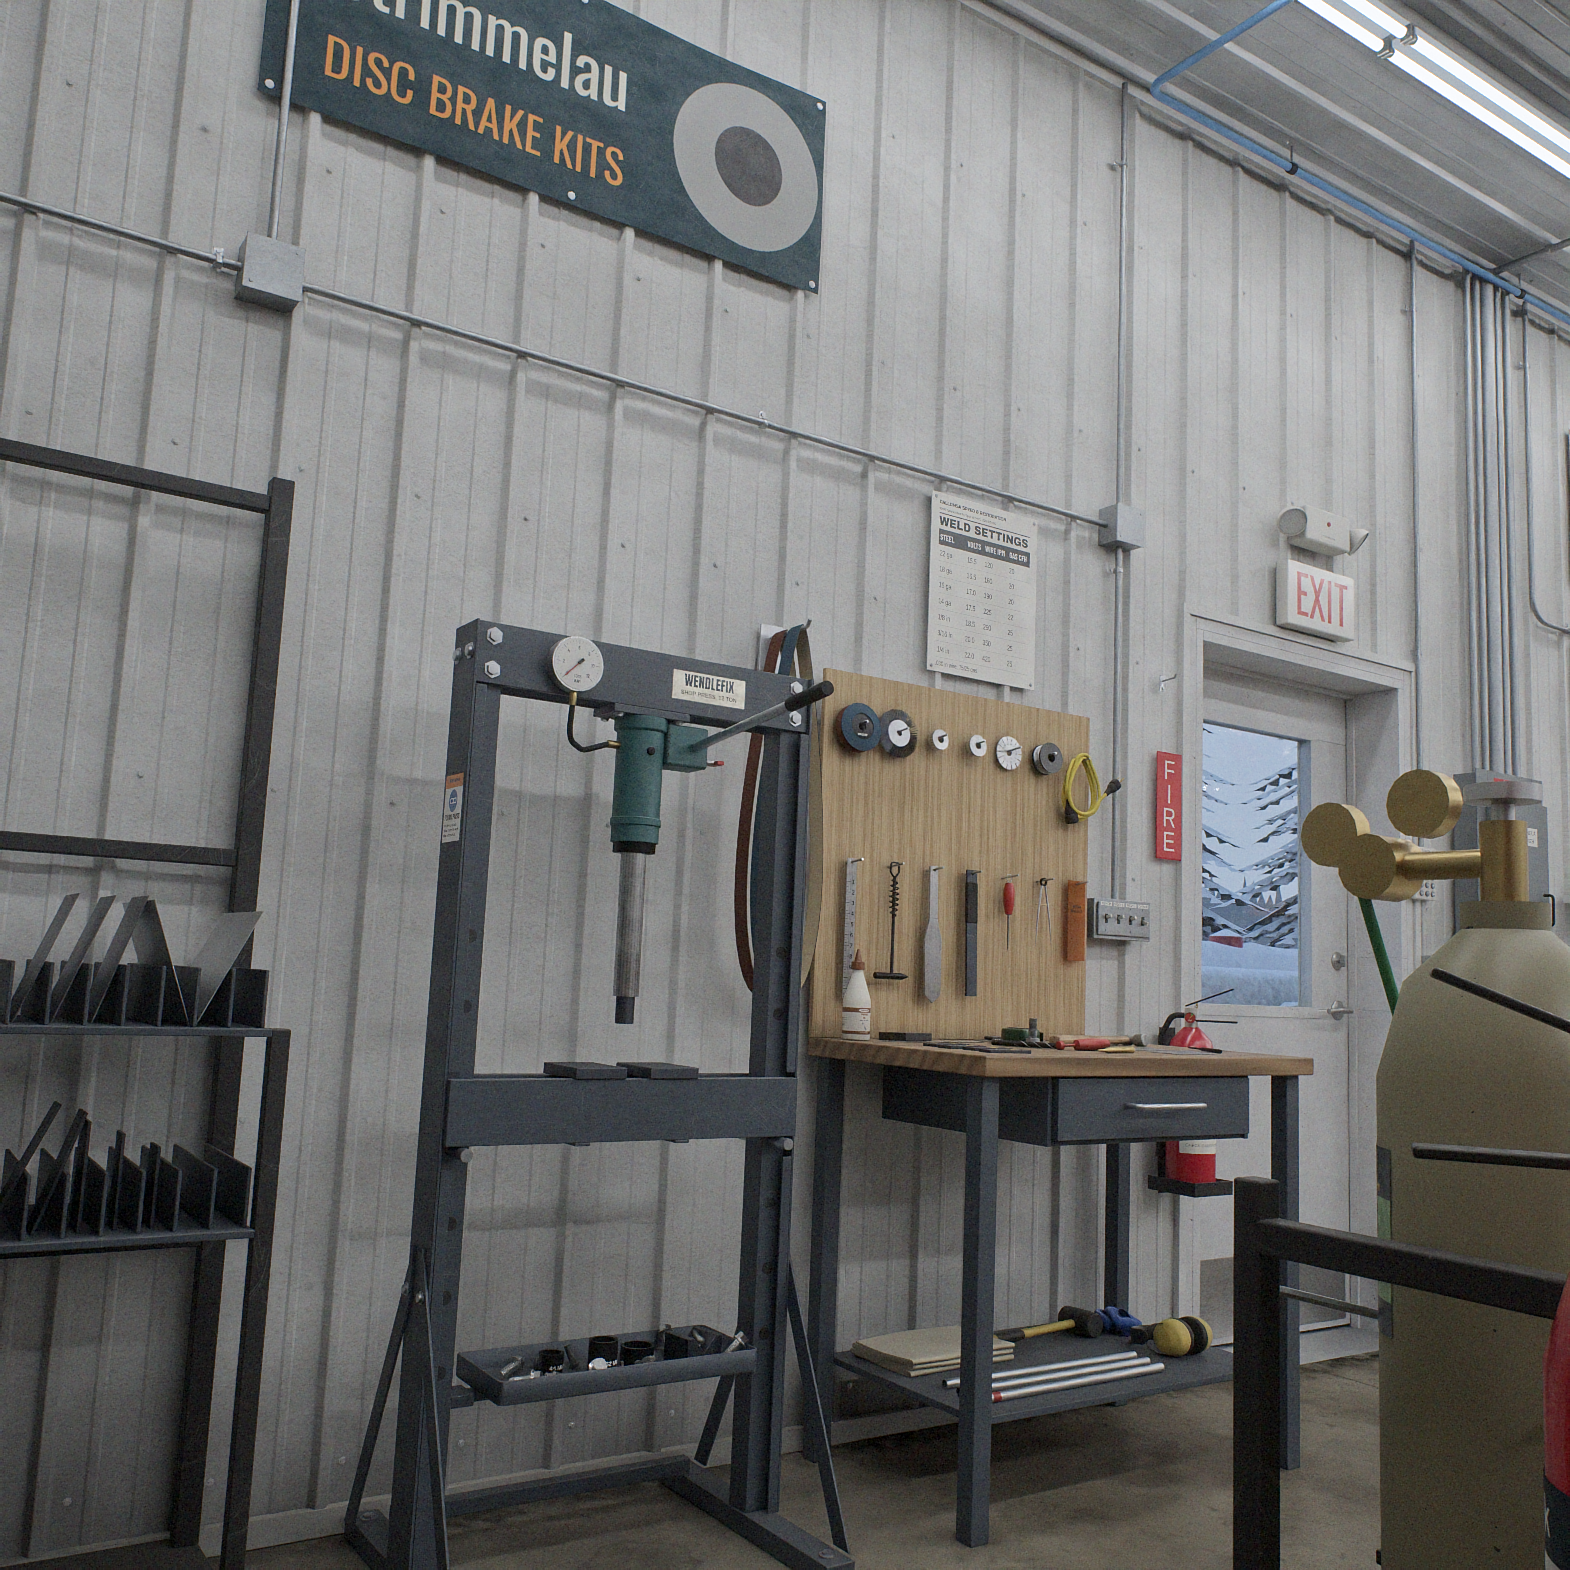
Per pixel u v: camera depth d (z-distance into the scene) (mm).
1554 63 3970
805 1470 2999
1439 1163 968
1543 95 4112
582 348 3062
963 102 3764
